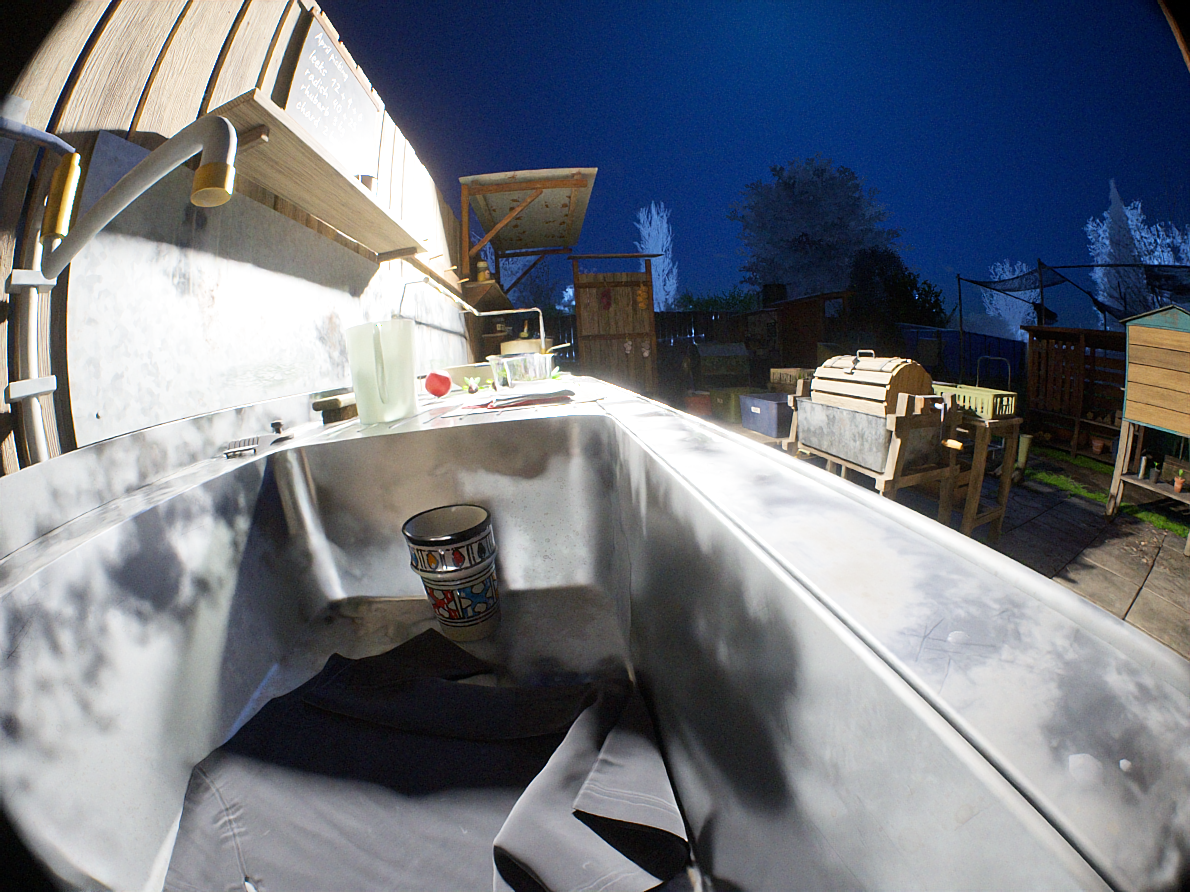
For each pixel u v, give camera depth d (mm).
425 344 1461
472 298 2314
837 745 64
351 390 785
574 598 421
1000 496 1451
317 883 90
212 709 167
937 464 1421
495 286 2379
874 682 58
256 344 472
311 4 282
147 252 207
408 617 380
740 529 129
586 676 302
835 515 126
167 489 209
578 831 153
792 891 62
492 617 356
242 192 364
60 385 115
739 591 118
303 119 442
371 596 408
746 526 127
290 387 581
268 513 322
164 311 260
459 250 2106
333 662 282
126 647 107
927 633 63
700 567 153
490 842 150
